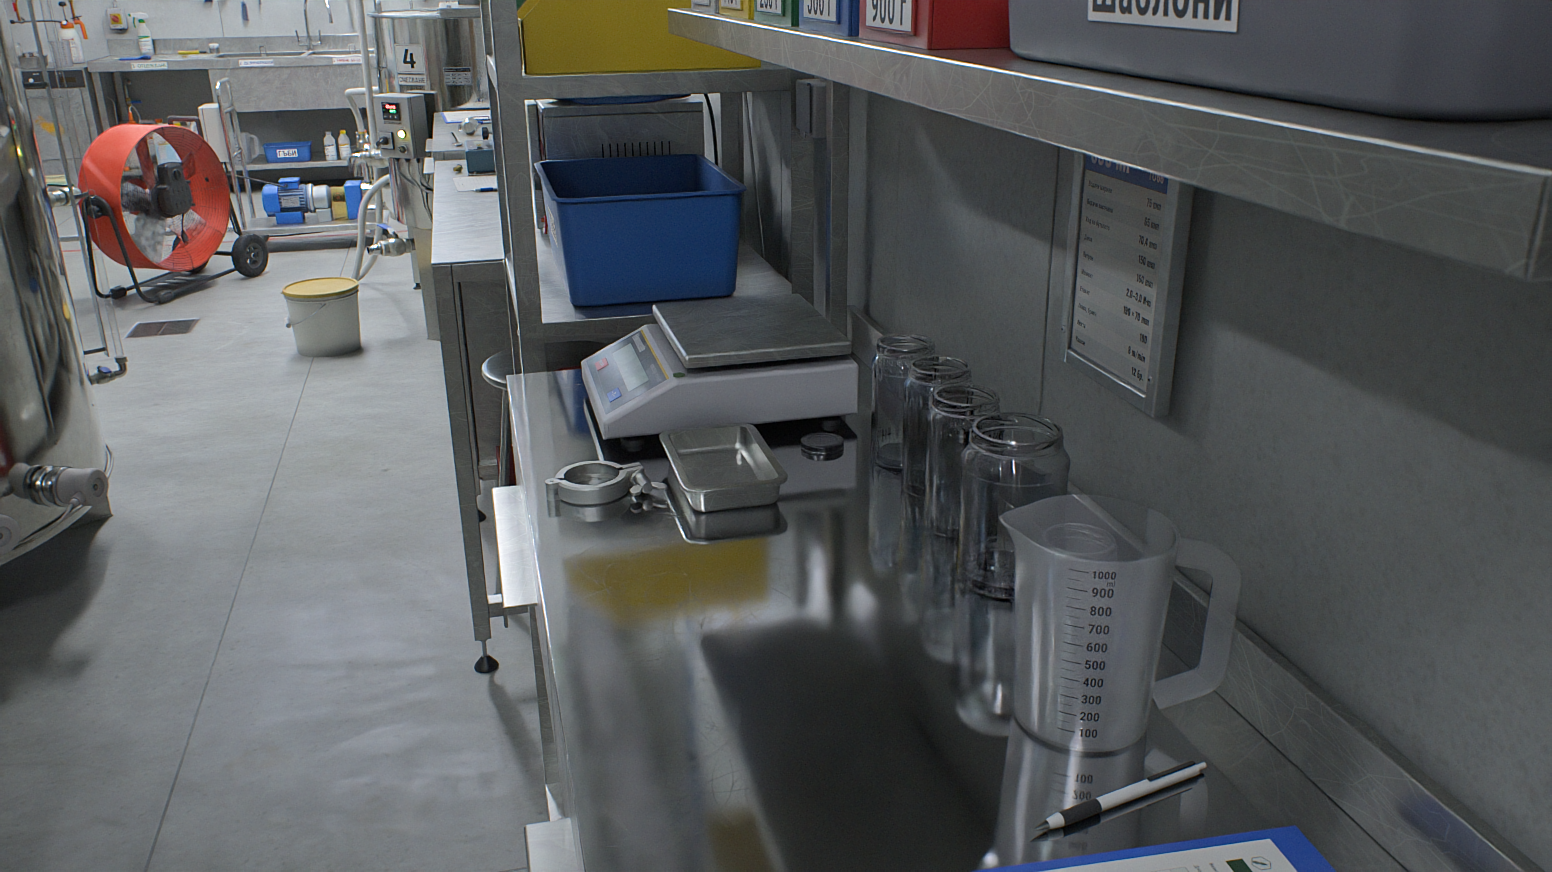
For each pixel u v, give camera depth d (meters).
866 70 0.807
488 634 2.531
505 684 2.512
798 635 0.985
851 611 1.021
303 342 4.624
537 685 1.762
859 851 0.745
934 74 0.694
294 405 4.129
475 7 4.337
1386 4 0.395
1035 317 1.181
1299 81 0.443
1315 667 0.822
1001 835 0.757
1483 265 0.331
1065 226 1.104
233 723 2.392
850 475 1.292
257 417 4.022
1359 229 0.375
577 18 1.680
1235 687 0.877
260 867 2.008
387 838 2.071
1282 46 0.449
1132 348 0.972
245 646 2.663
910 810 0.781
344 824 2.106
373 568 3.003
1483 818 0.691
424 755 2.288
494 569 2.991
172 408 4.113
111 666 2.592
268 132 8.352
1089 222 1.019
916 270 1.485
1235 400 0.880
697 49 1.735
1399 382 0.720
